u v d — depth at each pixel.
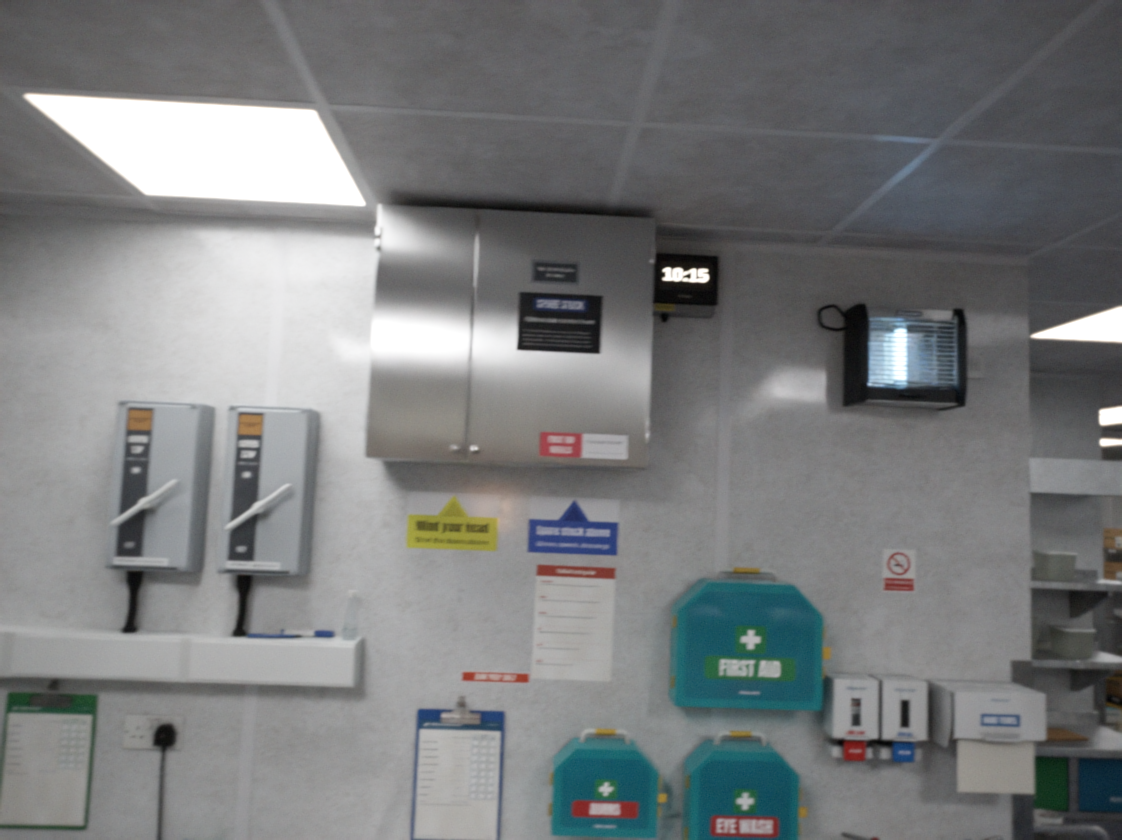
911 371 2.269
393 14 1.331
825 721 2.270
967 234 2.265
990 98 1.520
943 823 2.300
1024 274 2.438
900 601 2.345
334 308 2.349
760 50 1.394
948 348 2.334
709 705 2.196
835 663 2.324
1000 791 2.174
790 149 1.773
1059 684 4.229
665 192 2.048
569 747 2.213
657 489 2.344
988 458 2.389
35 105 1.706
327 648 2.175
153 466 2.181
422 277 2.113
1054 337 3.520
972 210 2.086
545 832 2.256
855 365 2.292
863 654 2.329
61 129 1.818
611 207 2.162
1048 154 1.747
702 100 1.575
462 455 2.081
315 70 1.519
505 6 1.297
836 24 1.311
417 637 2.284
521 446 2.088
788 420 2.375
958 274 2.430
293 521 2.184
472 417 2.089
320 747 2.250
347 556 2.295
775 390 2.381
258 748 2.244
